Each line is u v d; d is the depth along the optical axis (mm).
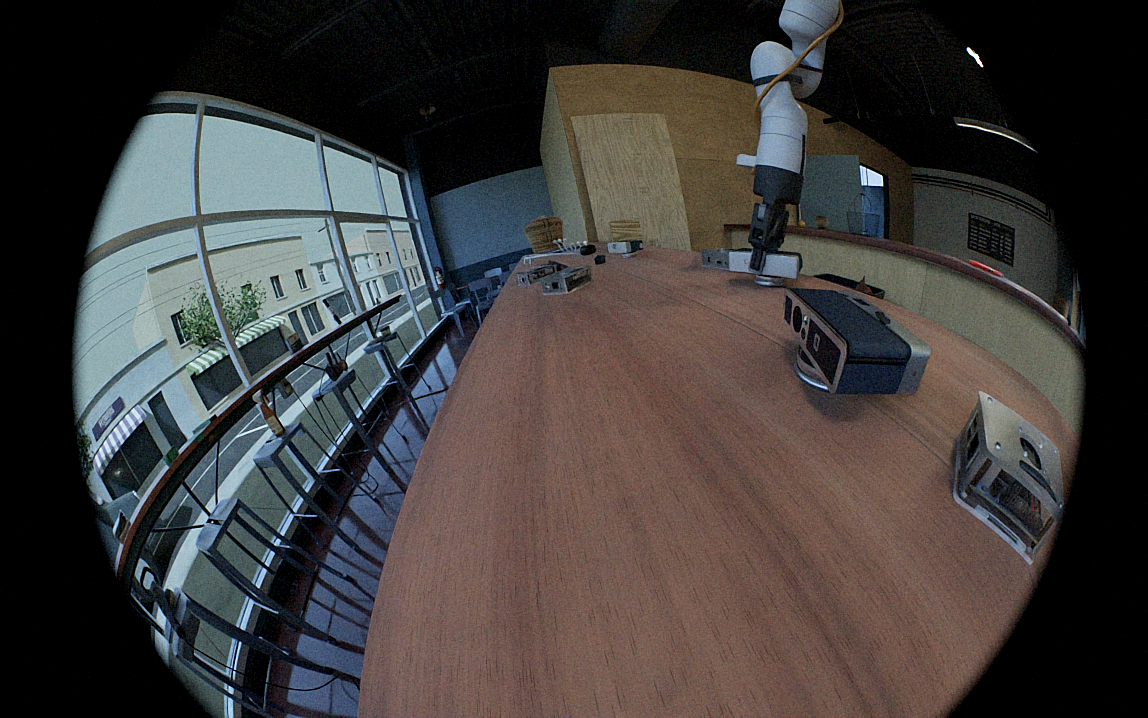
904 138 1815
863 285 1110
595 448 152
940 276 626
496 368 274
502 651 62
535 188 4709
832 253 1504
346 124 1770
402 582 86
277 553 677
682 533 96
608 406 184
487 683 50
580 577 88
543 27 1357
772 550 75
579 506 119
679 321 290
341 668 424
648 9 858
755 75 179
